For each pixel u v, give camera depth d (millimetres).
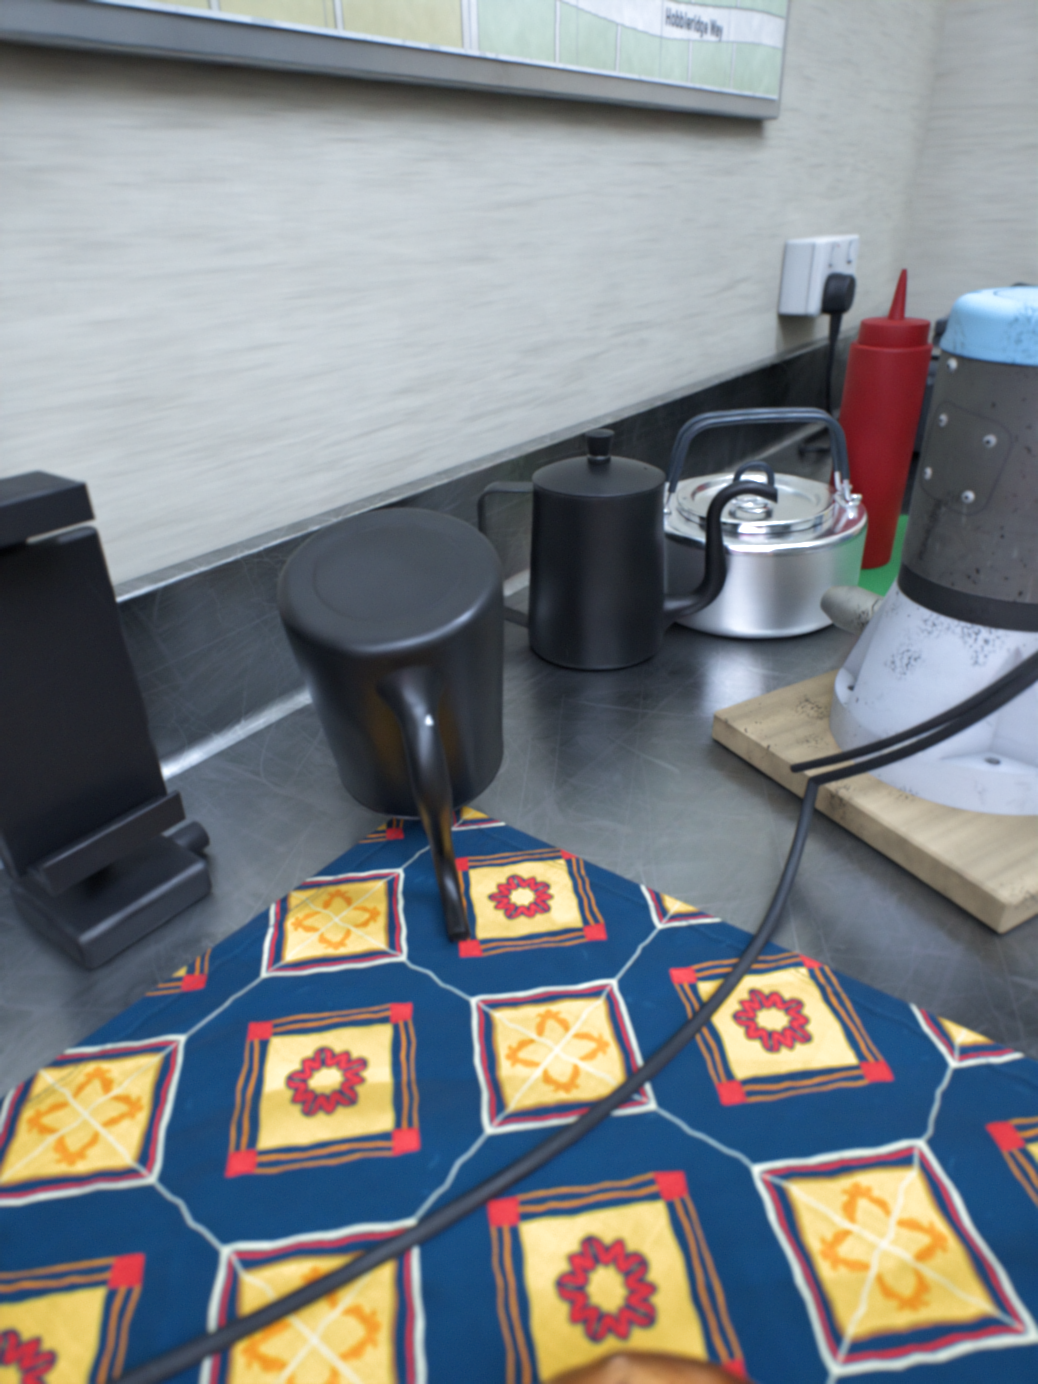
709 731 495
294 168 462
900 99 1108
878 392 624
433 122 526
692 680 547
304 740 498
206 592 464
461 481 604
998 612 373
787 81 861
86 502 305
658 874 392
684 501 607
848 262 1001
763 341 982
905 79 1102
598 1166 274
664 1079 300
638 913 370
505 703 528
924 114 1191
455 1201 261
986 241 1222
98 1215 265
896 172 1167
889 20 1014
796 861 374
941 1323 234
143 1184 273
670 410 810
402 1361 230
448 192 551
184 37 384
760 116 807
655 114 702
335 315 508
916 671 398
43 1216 265
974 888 359
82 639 338
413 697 328
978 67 1153
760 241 909
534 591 561
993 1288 241
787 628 581
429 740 325
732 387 901
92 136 380
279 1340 235
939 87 1185
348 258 505
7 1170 278
